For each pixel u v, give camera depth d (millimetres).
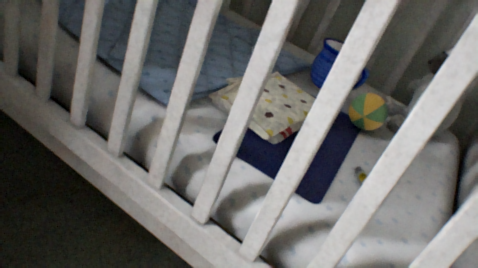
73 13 691
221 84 656
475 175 716
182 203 514
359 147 685
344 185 568
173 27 801
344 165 615
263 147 573
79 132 559
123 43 657
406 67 984
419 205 595
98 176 627
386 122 823
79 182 941
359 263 457
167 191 523
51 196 880
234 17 1067
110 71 604
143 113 559
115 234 856
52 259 760
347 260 460
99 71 599
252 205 495
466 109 990
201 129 559
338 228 397
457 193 756
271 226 440
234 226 513
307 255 471
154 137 544
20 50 632
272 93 658
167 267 833
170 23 813
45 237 793
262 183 510
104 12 738
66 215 853
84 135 557
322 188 539
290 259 480
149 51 669
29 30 636
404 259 479
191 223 495
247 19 1106
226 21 953
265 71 383
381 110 700
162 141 485
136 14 443
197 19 404
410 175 665
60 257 769
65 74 598
